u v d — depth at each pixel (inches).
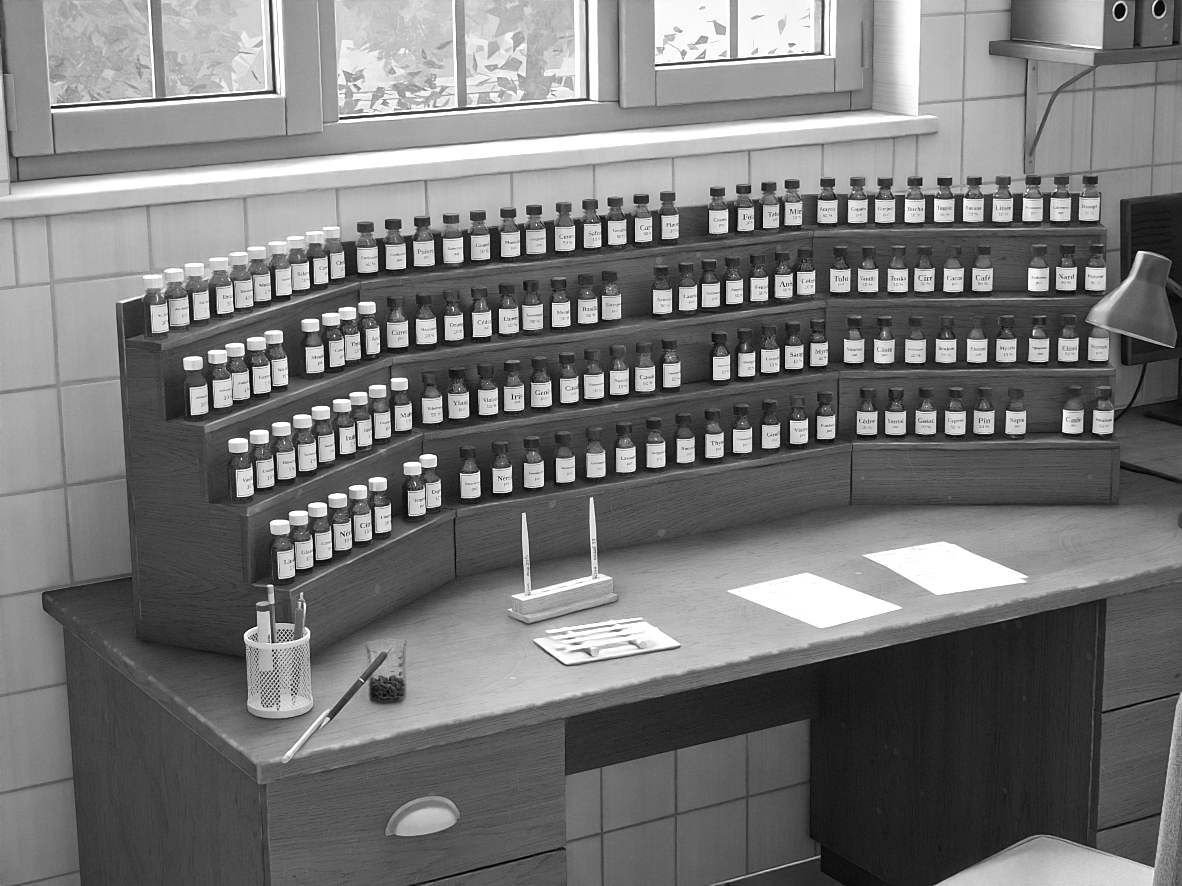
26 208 134.68
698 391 151.13
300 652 120.12
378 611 134.71
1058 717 147.27
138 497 129.65
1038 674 148.34
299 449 131.75
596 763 160.36
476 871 123.43
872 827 165.72
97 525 141.72
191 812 125.62
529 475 143.68
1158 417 176.93
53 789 143.69
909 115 166.47
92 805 140.15
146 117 142.42
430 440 142.10
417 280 144.86
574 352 148.80
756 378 154.47
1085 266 159.32
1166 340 141.25
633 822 166.09
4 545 139.07
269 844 116.94
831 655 130.77
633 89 158.95
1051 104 169.02
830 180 158.80
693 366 153.52
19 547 139.55
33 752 142.56
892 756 162.60
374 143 151.20
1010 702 151.04
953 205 159.18
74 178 141.34
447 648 129.86
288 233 144.11
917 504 155.91
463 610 136.13
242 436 129.93
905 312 157.84
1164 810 107.68
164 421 127.70
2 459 137.96
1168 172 179.06
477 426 143.35
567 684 124.19
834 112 168.73
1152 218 169.81
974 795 155.47
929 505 155.82
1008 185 171.52
